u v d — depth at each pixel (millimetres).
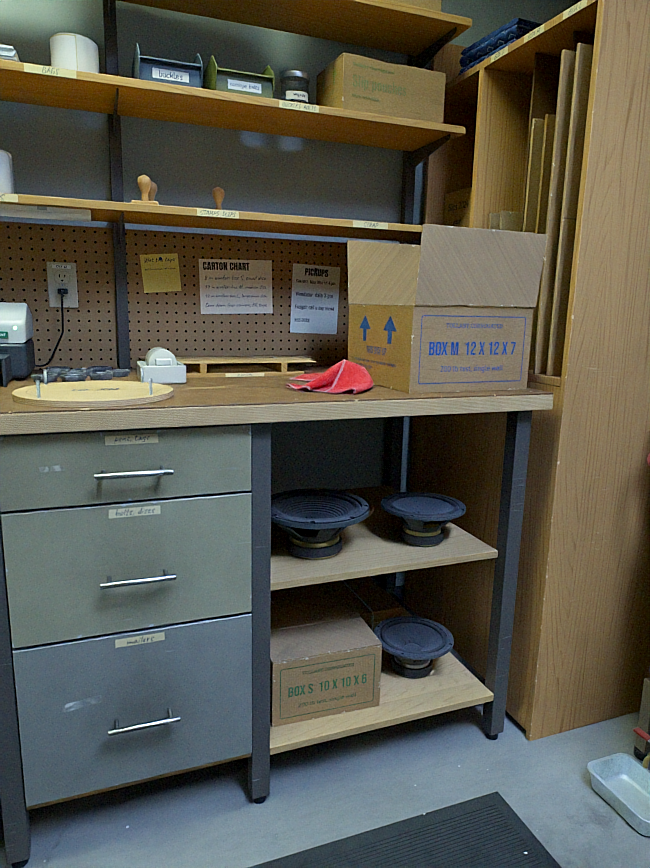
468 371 1357
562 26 1363
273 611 1584
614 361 1420
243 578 1218
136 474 1064
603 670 1610
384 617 1810
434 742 1554
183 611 1187
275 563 1382
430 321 1295
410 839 1265
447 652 1548
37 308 1582
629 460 1498
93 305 1628
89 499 1084
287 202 1798
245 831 1279
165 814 1317
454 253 1267
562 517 1456
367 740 1556
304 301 1830
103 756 1186
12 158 1535
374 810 1339
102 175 1614
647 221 1375
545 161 1476
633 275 1391
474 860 1219
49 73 1284
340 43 1764
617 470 1490
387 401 1231
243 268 1748
